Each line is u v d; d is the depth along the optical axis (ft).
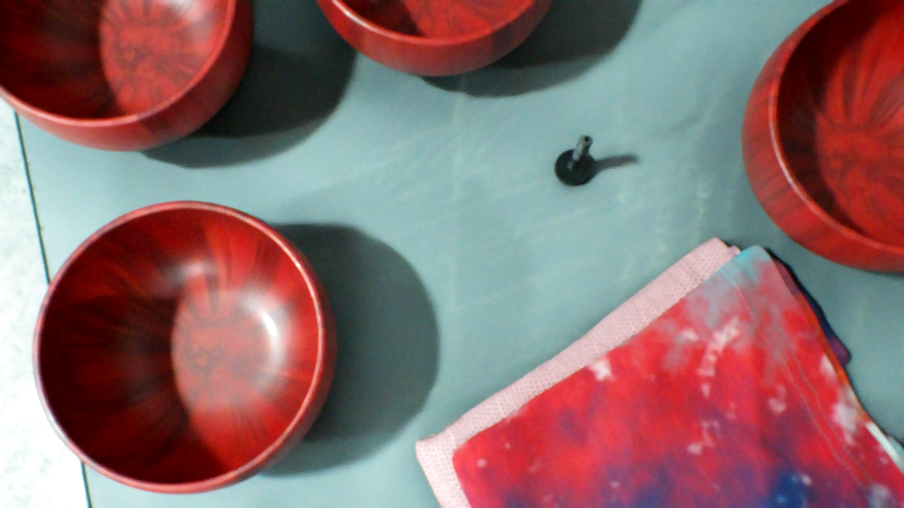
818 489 1.331
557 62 1.503
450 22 1.464
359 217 1.462
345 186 1.471
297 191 1.470
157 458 1.303
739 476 1.331
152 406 1.357
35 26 1.424
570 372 1.358
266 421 1.345
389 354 1.426
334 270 1.448
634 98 1.492
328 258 1.452
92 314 1.324
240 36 1.292
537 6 1.278
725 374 1.358
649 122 1.485
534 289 1.442
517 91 1.495
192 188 1.471
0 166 4.538
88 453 1.177
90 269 1.277
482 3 1.467
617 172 1.472
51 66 1.431
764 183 1.276
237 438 1.340
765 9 1.515
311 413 1.193
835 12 1.307
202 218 1.297
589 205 1.464
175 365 1.378
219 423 1.358
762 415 1.354
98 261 1.281
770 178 1.256
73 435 1.197
